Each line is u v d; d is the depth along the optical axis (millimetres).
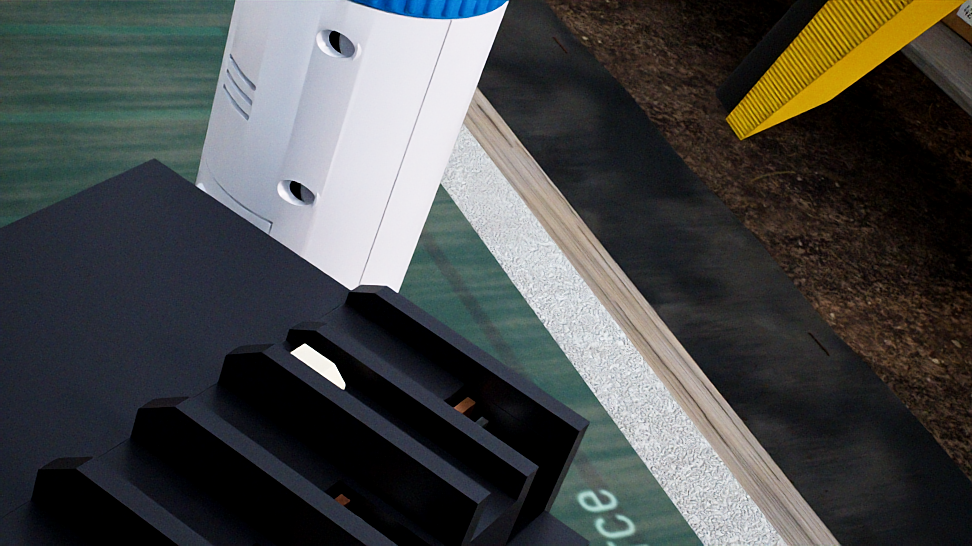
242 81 299
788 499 434
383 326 258
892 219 2196
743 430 450
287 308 255
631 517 365
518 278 427
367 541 210
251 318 250
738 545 375
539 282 428
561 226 498
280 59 291
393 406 243
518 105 2134
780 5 2594
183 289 251
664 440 395
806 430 1793
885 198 2233
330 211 304
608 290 481
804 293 2003
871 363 1933
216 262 258
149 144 418
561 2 2392
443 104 298
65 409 226
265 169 302
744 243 2040
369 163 299
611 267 490
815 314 1969
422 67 289
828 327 1956
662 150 2153
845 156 2289
